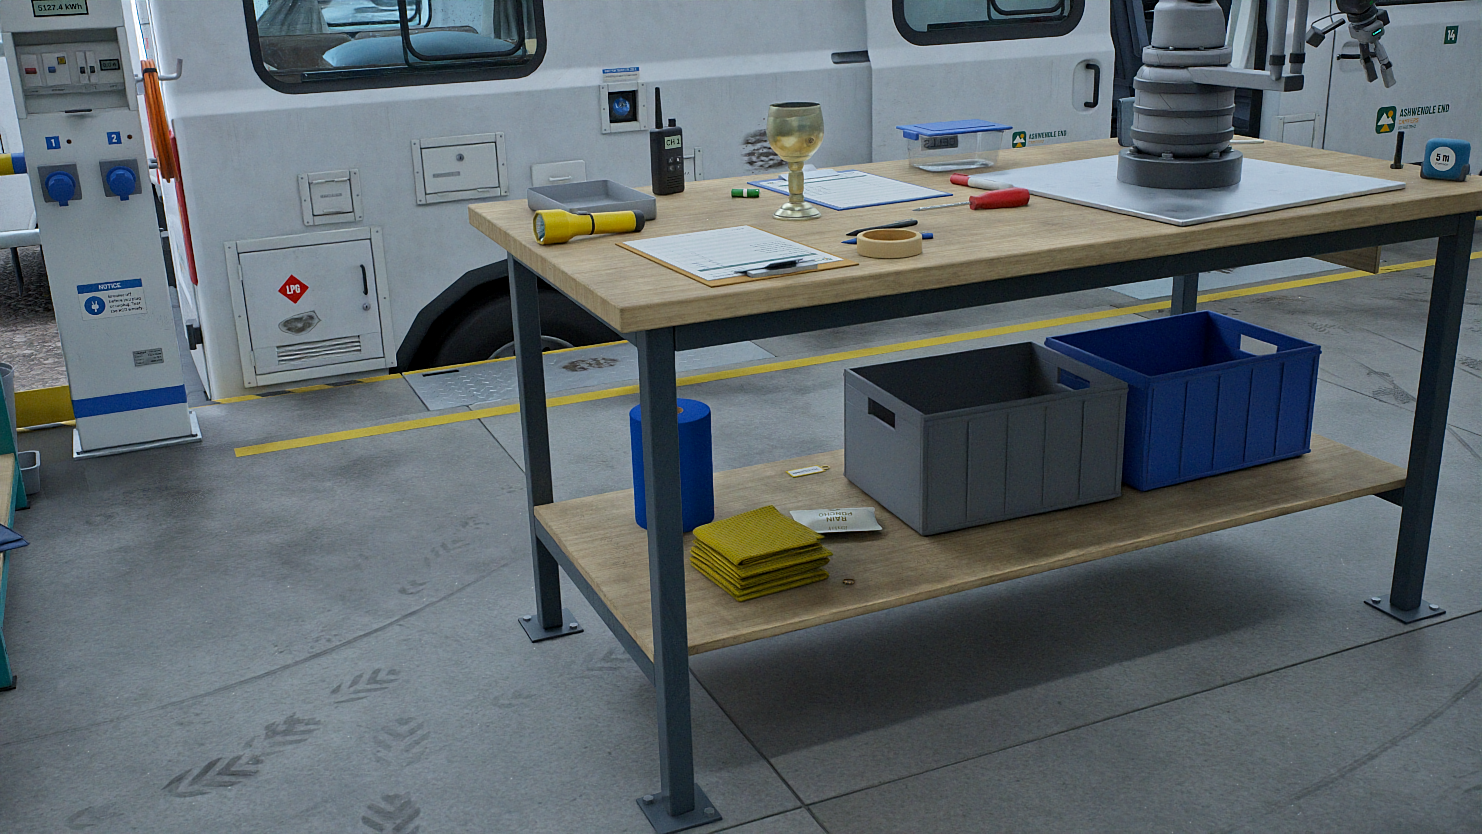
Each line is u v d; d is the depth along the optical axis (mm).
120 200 3518
